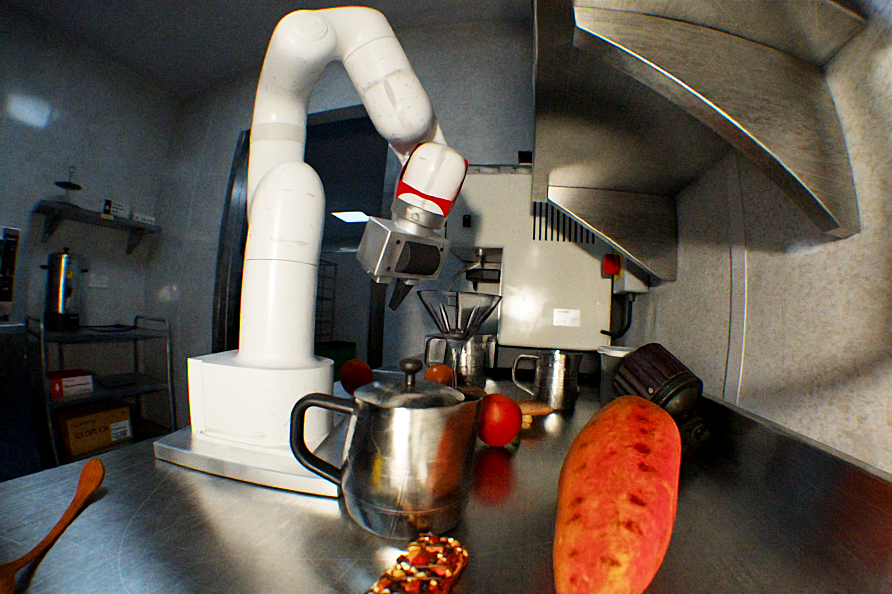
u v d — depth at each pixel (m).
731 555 0.155
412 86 0.359
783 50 0.158
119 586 0.084
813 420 0.204
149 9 0.873
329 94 1.556
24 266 0.880
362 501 0.194
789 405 0.242
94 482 0.141
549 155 0.471
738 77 0.171
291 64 0.294
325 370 0.315
